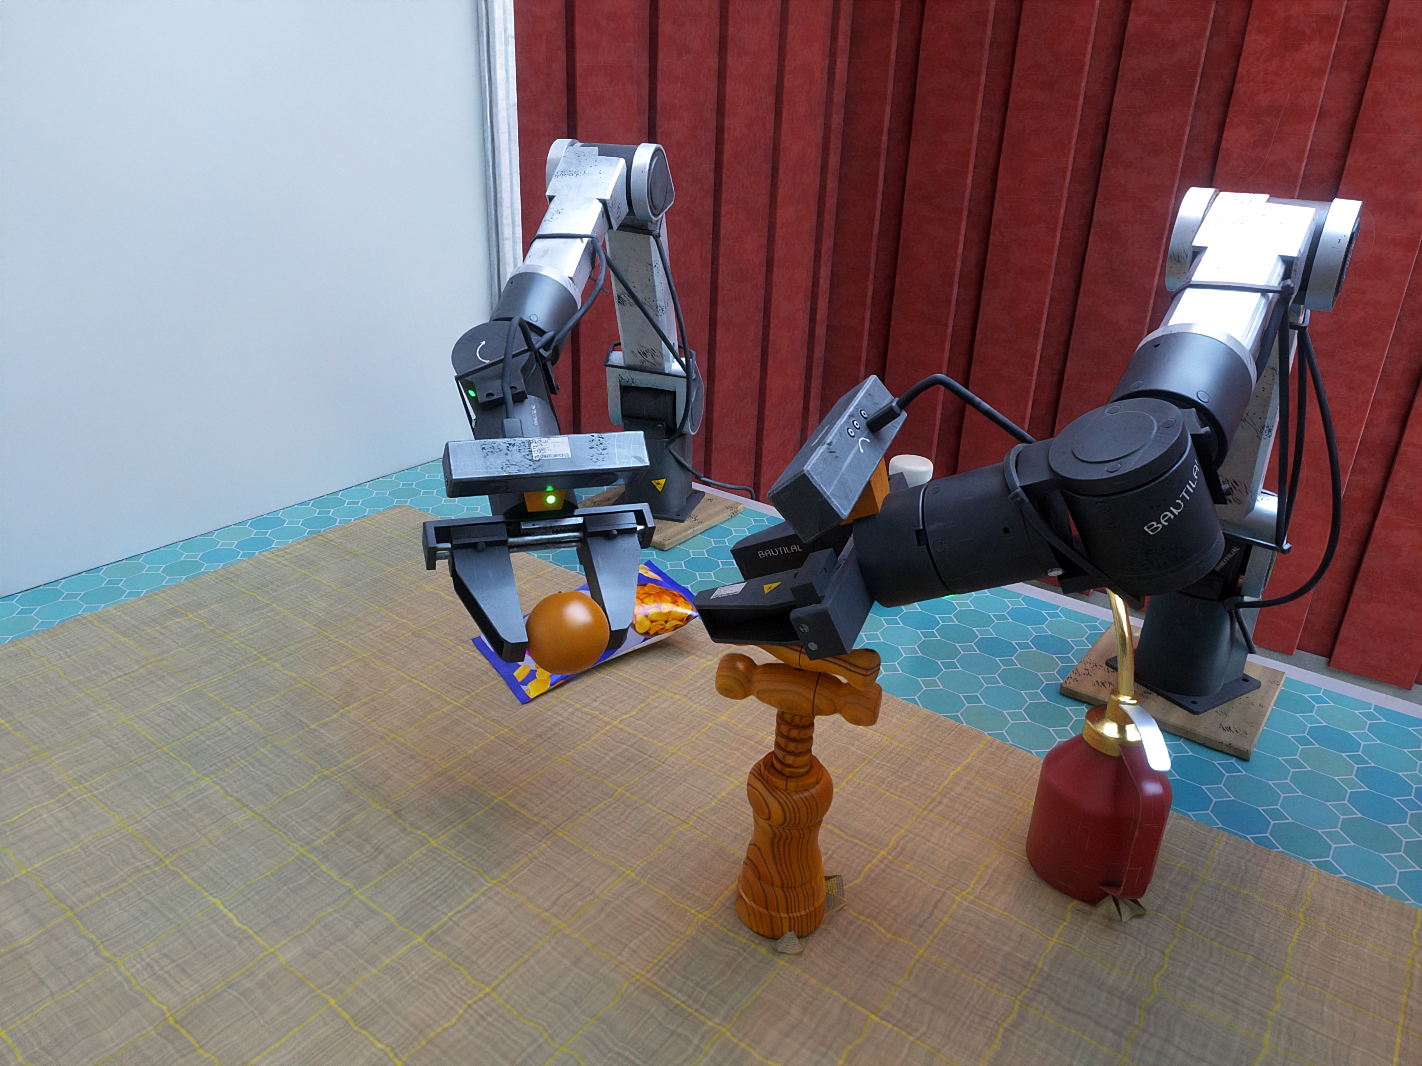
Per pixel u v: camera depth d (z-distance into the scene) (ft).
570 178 2.766
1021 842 2.262
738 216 6.564
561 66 5.097
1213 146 6.092
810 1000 1.852
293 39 3.355
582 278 2.666
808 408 8.032
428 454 4.278
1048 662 2.982
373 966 1.886
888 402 1.787
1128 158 6.319
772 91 6.616
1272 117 5.827
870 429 1.688
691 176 6.065
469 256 4.171
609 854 2.179
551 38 4.998
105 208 3.041
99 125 2.970
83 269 3.038
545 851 2.179
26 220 2.887
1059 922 2.049
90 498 3.231
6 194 2.832
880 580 1.652
